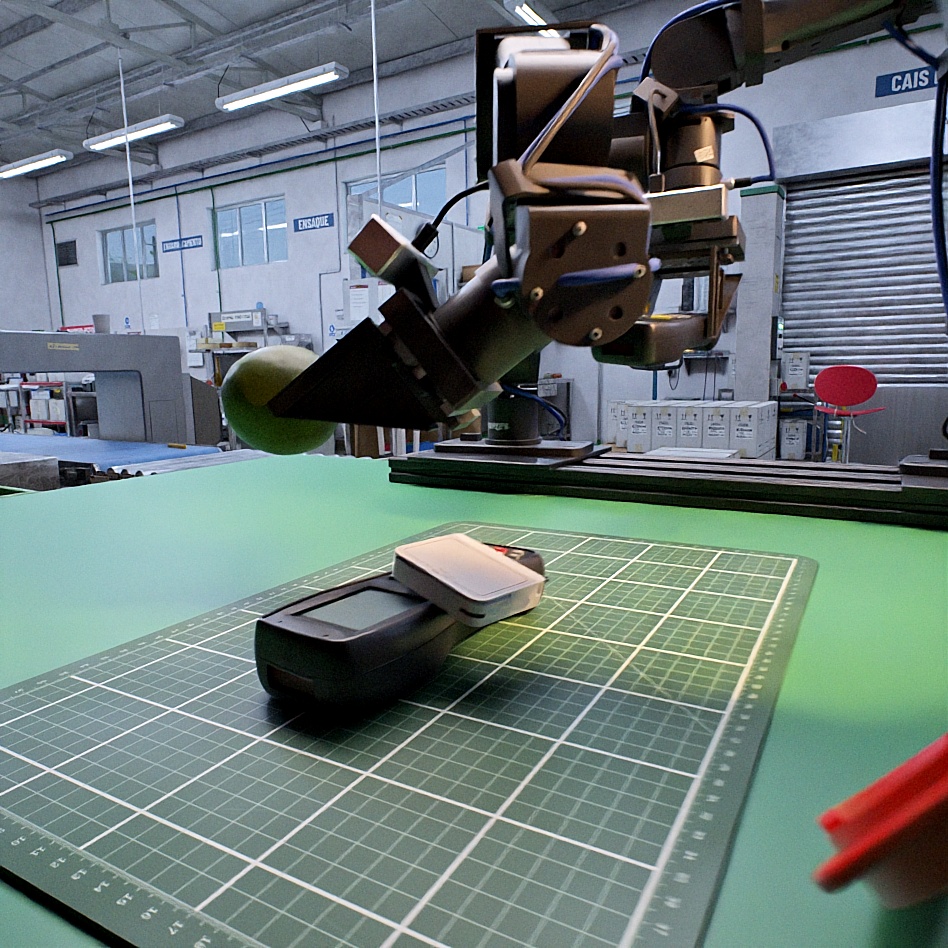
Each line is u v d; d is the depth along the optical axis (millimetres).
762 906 185
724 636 359
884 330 6125
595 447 899
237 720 282
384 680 281
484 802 226
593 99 358
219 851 205
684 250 644
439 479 845
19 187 12269
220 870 197
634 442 4706
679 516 657
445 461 819
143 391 3067
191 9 7516
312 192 9304
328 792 233
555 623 382
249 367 428
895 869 115
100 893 189
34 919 185
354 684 271
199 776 243
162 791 235
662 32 662
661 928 174
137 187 11120
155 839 211
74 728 278
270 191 9684
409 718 281
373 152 8719
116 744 265
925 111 5538
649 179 620
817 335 6399
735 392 5483
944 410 5854
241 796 231
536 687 306
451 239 6739
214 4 7406
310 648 274
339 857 202
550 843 206
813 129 5947
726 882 193
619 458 861
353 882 192
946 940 173
